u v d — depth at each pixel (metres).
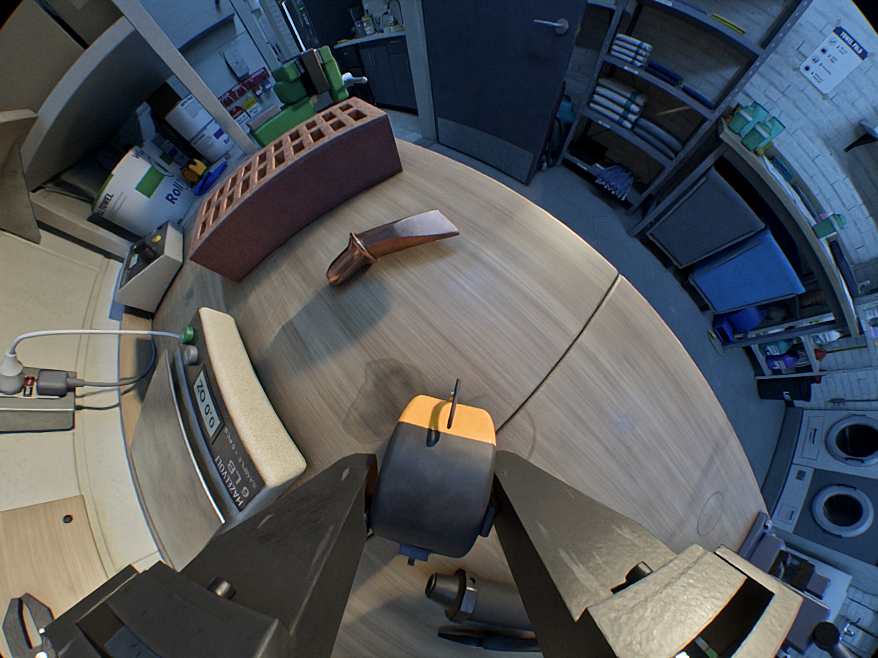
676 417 0.107
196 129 0.218
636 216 1.111
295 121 0.215
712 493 0.081
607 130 0.925
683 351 0.117
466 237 0.156
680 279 0.972
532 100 0.673
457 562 0.106
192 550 0.064
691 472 0.093
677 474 0.096
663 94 0.438
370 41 0.901
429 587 0.084
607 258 1.062
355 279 0.158
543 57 0.437
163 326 0.195
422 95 1.053
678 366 0.115
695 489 0.088
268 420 0.119
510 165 1.174
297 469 0.111
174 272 0.207
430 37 0.572
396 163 0.169
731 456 0.084
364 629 0.090
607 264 0.140
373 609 0.097
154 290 0.187
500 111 0.850
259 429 0.106
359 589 0.103
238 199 0.118
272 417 0.125
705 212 0.532
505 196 0.163
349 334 0.149
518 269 0.146
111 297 0.140
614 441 0.113
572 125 0.900
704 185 0.452
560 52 0.376
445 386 0.134
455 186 0.170
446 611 0.075
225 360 0.116
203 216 0.128
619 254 1.060
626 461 0.108
